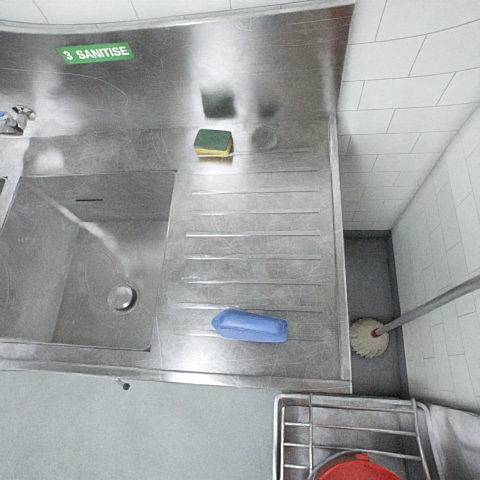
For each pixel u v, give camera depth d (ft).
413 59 2.420
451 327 3.191
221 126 3.067
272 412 4.768
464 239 2.957
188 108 2.903
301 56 2.357
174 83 2.653
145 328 3.475
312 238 2.531
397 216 4.739
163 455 4.762
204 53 2.381
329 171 2.726
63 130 3.266
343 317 2.242
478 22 2.234
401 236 4.674
